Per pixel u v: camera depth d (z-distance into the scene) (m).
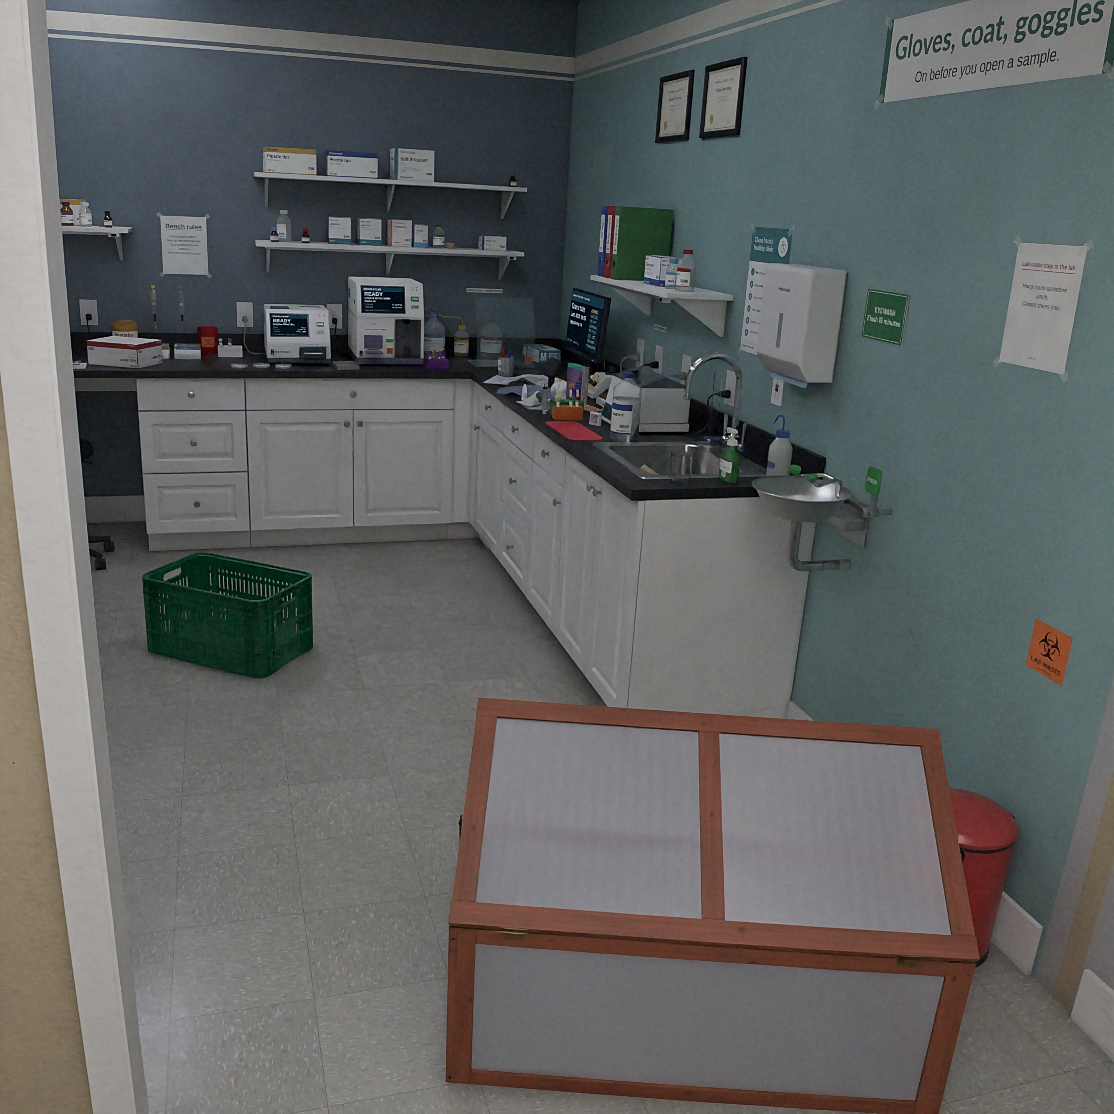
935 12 2.637
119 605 4.338
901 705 2.927
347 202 5.250
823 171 3.181
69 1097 1.635
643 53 4.481
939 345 2.699
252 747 3.293
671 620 3.274
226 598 3.715
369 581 4.780
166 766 3.152
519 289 5.656
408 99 5.176
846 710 3.198
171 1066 2.063
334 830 2.887
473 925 1.934
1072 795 2.320
